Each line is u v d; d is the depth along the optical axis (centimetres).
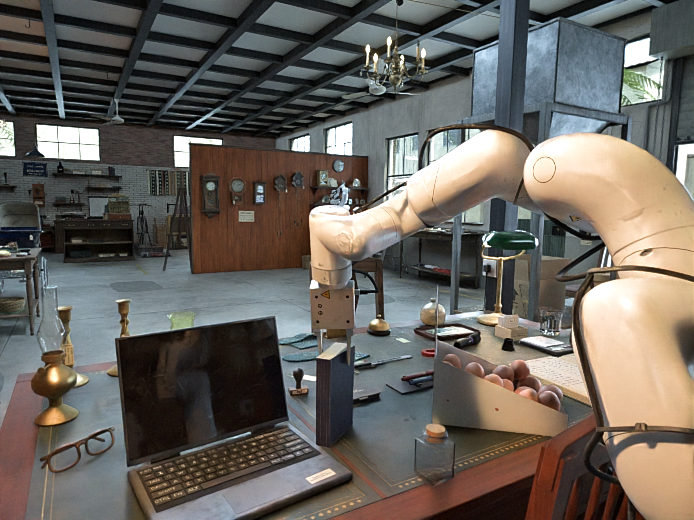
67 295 623.8
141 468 79.9
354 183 959.9
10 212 649.3
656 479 34.1
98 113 1134.3
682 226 41.9
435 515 71.6
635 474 35.7
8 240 578.1
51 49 626.5
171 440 83.8
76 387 118.2
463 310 309.9
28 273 426.3
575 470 67.3
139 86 847.6
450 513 73.2
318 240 81.9
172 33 595.2
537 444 93.2
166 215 1297.9
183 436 85.0
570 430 67.0
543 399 96.9
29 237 587.8
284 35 574.0
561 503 66.2
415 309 568.3
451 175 61.7
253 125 1254.3
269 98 948.4
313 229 81.9
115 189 1228.1
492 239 178.2
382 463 85.5
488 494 77.3
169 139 1281.1
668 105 487.8
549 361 137.8
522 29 229.1
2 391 305.4
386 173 941.2
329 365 88.7
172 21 556.0
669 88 482.4
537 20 516.1
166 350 86.0
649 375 34.9
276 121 1184.5
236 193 842.7
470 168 59.7
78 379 120.1
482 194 61.2
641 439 35.2
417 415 105.4
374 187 971.4
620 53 274.6
